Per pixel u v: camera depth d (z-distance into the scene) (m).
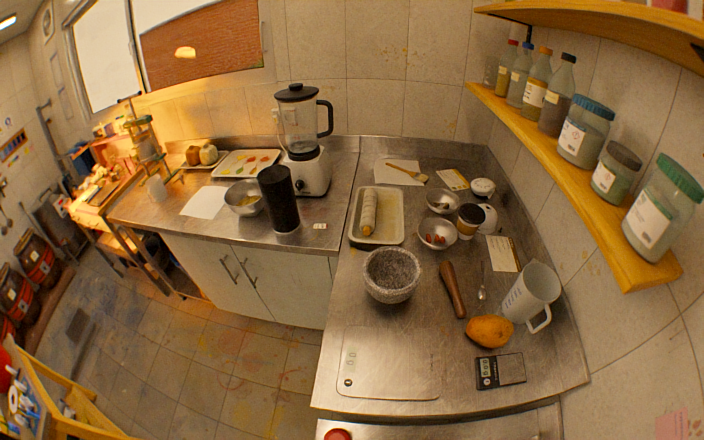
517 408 0.531
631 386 0.183
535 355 0.449
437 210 0.812
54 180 1.311
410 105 1.024
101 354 0.911
